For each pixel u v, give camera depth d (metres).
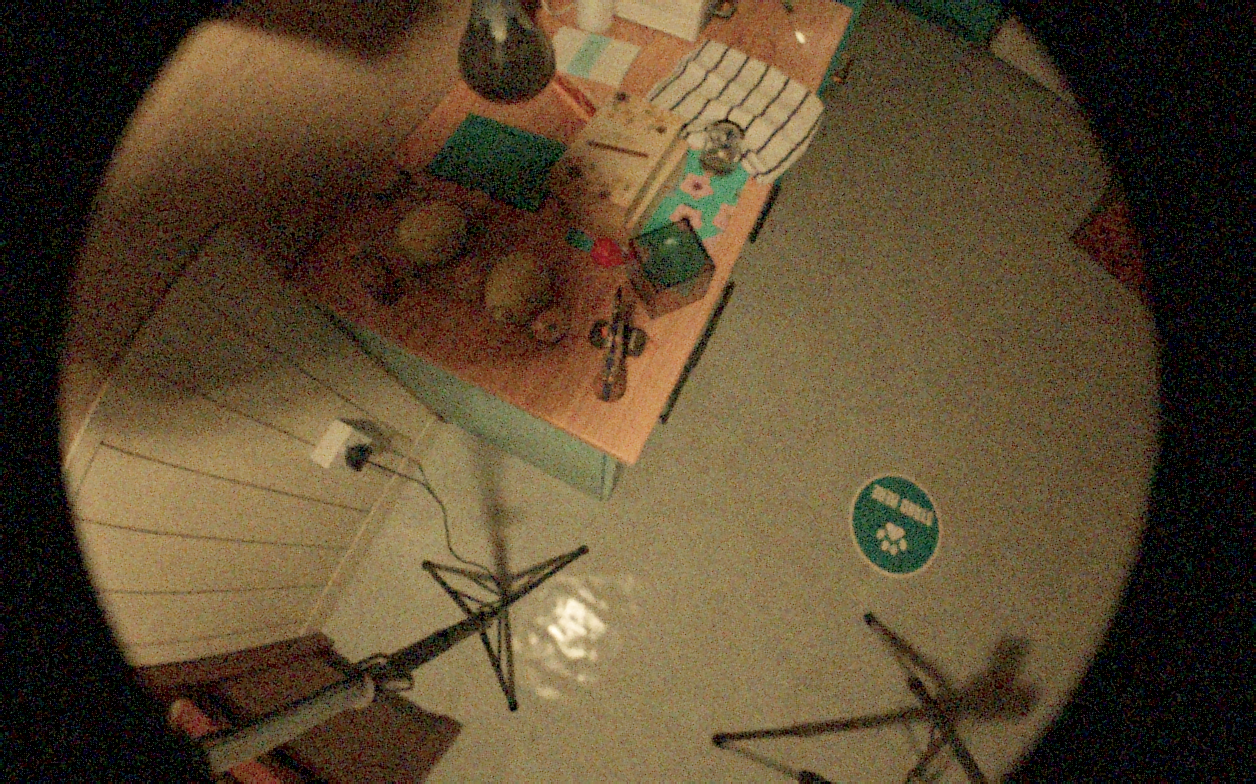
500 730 1.105
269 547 0.834
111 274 0.398
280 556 0.877
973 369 1.447
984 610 1.214
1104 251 1.516
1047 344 1.488
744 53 0.794
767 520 1.285
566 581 1.223
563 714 1.122
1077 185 1.750
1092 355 1.482
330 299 0.618
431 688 1.130
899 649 1.182
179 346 0.511
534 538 1.255
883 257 1.569
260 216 0.545
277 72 0.470
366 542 1.201
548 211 0.670
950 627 1.200
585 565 1.237
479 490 1.290
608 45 0.772
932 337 1.478
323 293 0.621
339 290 0.623
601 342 0.592
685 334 0.615
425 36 0.641
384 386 0.977
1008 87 1.929
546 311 0.569
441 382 0.793
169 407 0.529
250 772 0.662
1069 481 1.336
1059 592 1.227
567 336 0.609
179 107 0.387
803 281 1.527
